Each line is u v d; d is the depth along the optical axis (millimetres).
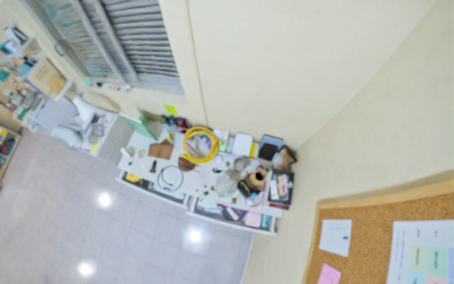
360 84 414
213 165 1015
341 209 392
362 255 241
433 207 125
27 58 610
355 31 281
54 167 1648
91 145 1045
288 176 888
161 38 601
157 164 1005
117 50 662
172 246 1386
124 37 608
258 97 649
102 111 1189
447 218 96
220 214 971
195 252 1372
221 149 1020
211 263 1327
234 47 457
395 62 265
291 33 361
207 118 931
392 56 275
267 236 1031
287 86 546
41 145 1789
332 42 338
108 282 1104
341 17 268
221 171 994
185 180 967
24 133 1879
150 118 1159
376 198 268
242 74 556
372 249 222
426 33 156
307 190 688
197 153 1040
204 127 989
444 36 118
